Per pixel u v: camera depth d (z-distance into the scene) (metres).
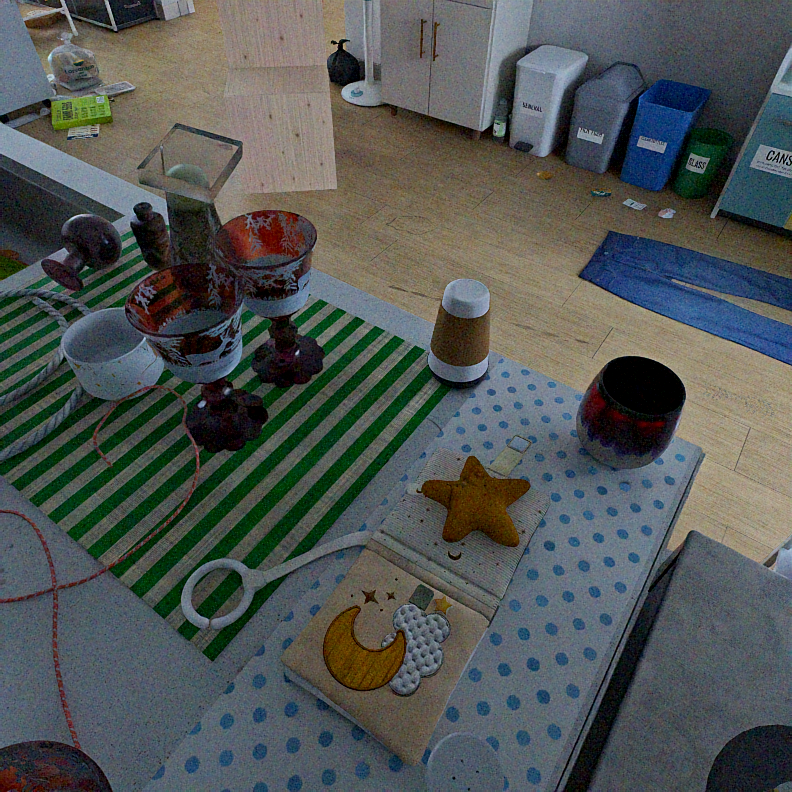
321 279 0.740
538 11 2.715
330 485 0.531
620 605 0.457
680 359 1.885
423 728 0.382
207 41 3.891
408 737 0.378
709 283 2.147
